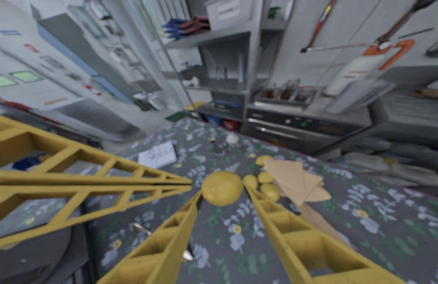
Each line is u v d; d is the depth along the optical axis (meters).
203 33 0.503
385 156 0.761
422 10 0.382
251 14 0.406
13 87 2.529
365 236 0.229
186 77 0.996
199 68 1.053
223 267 0.219
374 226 0.238
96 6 1.037
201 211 0.301
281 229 0.059
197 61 1.049
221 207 0.303
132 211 0.323
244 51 0.777
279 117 0.558
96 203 0.355
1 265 0.189
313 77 0.702
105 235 0.285
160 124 2.061
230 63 0.906
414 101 0.419
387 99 0.452
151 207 0.325
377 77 0.565
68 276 0.215
